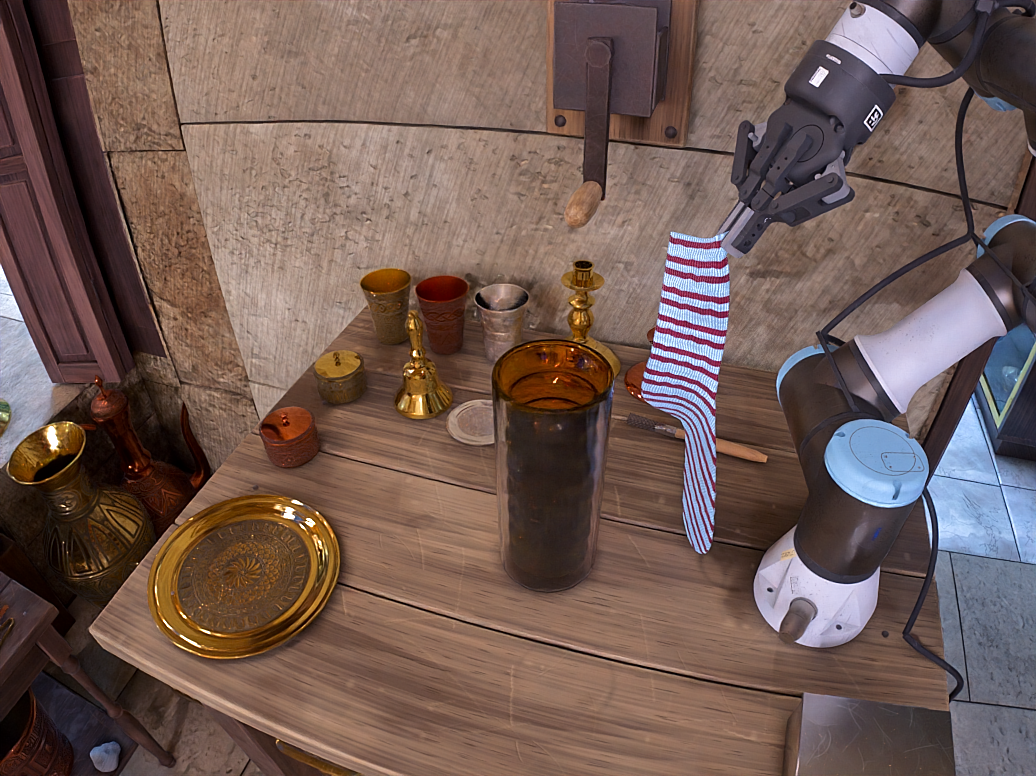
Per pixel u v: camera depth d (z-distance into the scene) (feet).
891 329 1.896
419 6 2.601
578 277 2.785
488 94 2.767
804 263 2.767
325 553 2.209
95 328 4.725
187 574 2.129
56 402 4.893
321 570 2.159
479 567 2.195
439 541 2.286
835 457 1.649
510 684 1.847
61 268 4.378
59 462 4.116
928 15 1.239
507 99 2.757
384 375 3.060
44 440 4.037
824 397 1.907
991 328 1.690
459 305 3.017
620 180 2.820
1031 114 1.130
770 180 1.501
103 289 4.731
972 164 2.256
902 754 1.425
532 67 2.634
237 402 4.654
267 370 4.324
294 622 1.977
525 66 2.640
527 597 2.097
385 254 3.446
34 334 4.736
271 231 3.586
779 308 2.933
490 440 2.689
